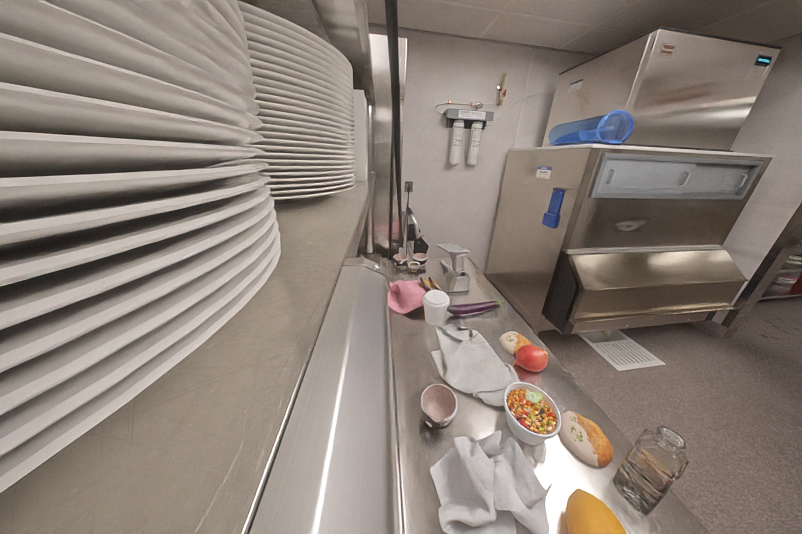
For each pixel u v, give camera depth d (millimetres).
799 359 1542
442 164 1861
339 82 296
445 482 382
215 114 73
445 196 1961
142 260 53
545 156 1435
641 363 1456
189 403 65
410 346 666
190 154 61
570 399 534
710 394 1276
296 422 63
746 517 827
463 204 2014
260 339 89
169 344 55
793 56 1408
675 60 1095
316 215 272
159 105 57
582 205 1229
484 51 1626
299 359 81
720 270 1392
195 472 52
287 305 109
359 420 67
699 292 1360
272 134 244
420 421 477
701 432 1089
